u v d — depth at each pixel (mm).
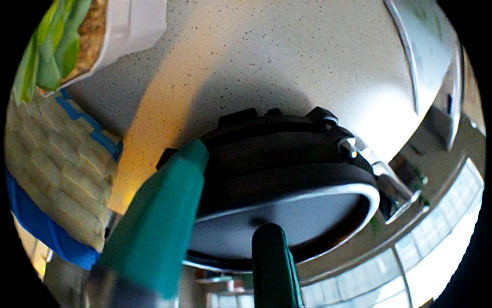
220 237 132
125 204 184
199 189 54
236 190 64
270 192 61
